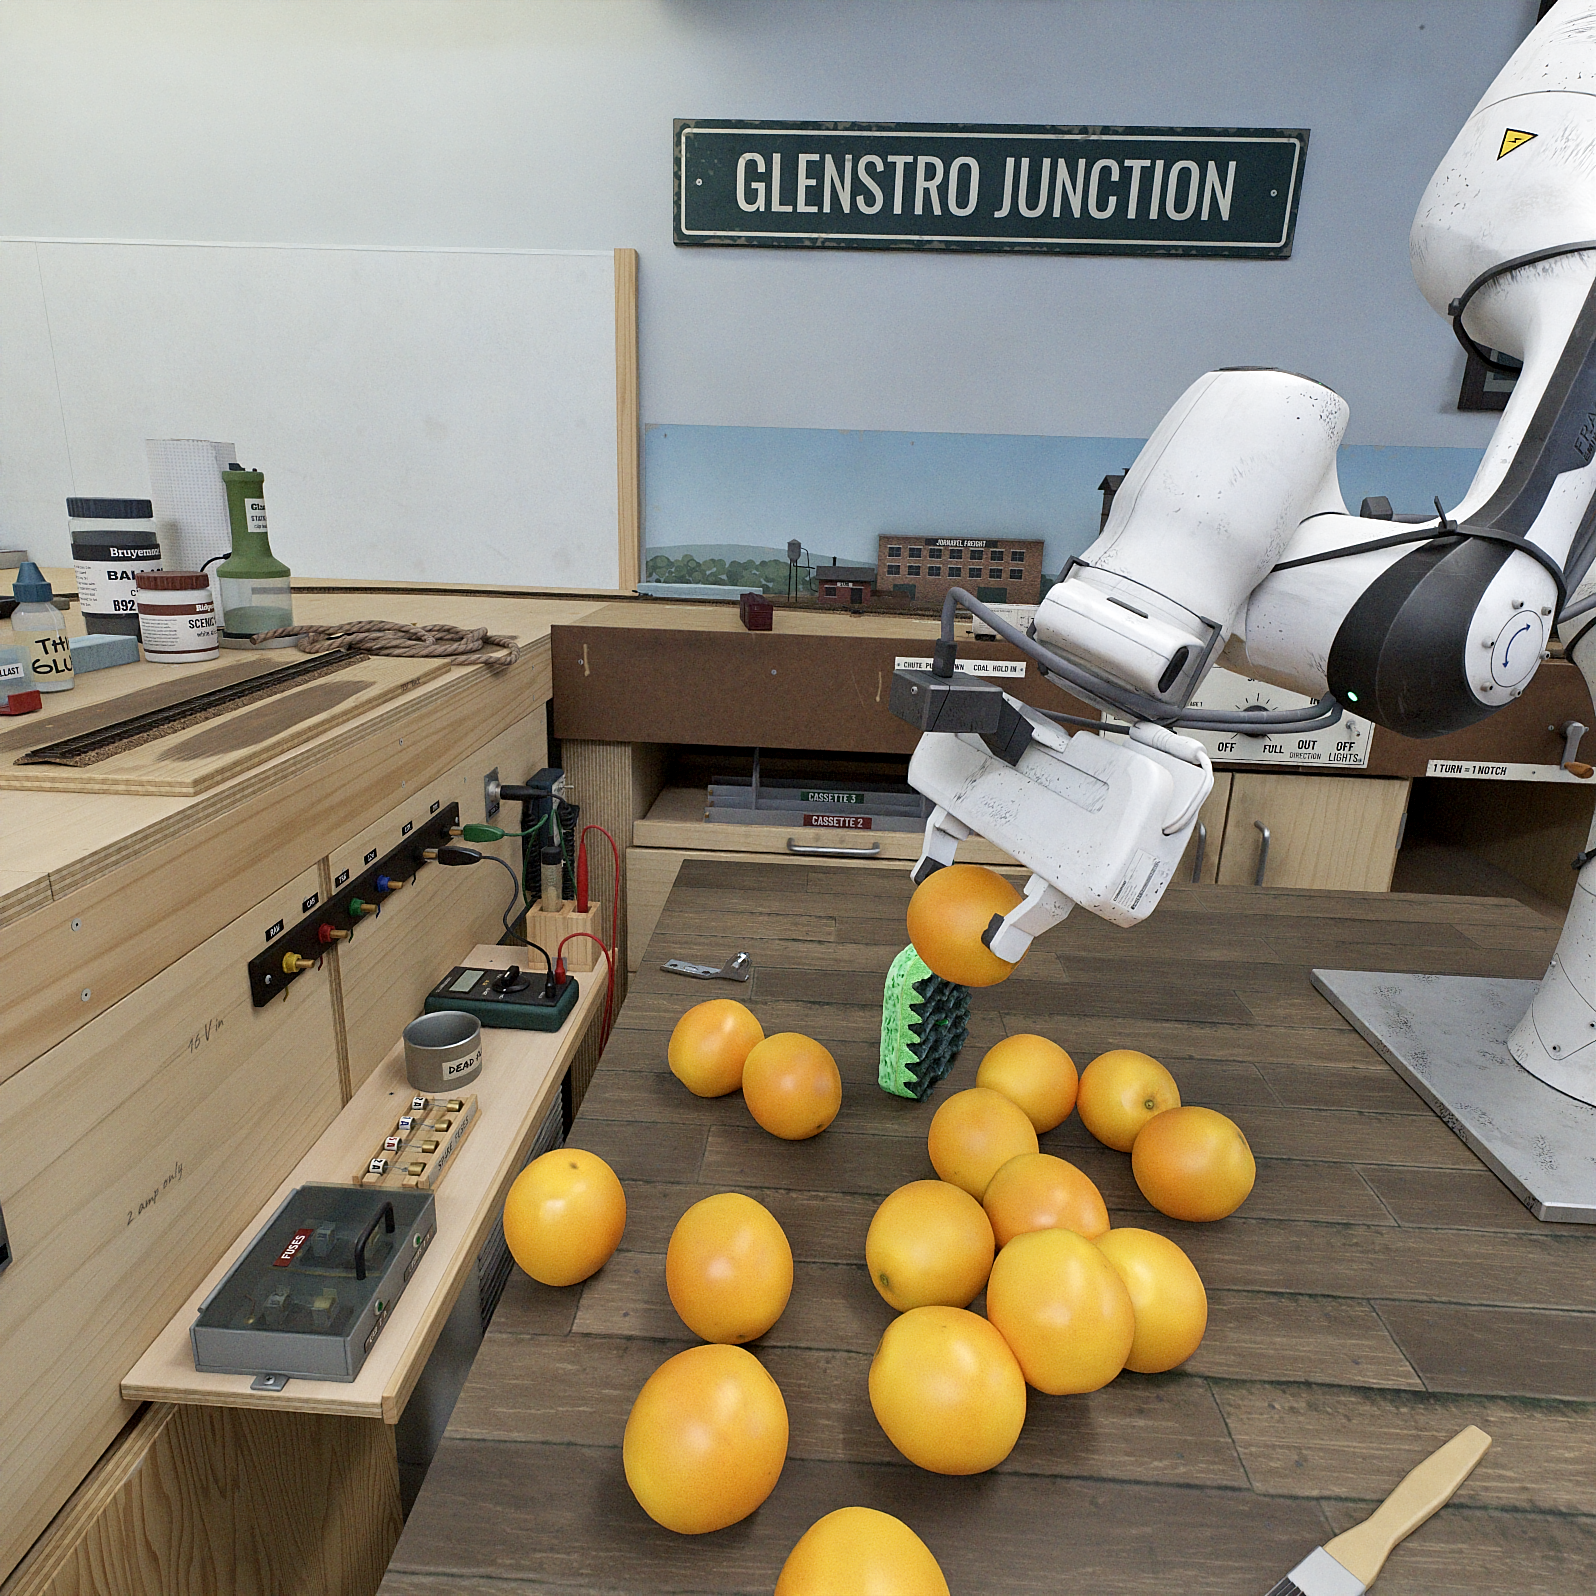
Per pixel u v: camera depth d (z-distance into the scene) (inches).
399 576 77.21
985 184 67.84
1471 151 20.93
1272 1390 19.62
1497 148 20.44
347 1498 33.04
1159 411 71.80
